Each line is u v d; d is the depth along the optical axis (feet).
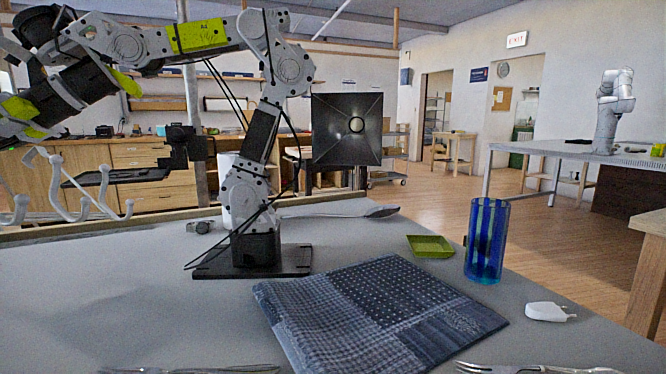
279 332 1.270
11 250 2.146
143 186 11.135
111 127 11.293
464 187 16.228
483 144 18.596
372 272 1.813
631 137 12.037
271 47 1.585
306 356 1.136
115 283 1.732
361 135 5.842
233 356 1.214
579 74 13.453
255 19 1.532
